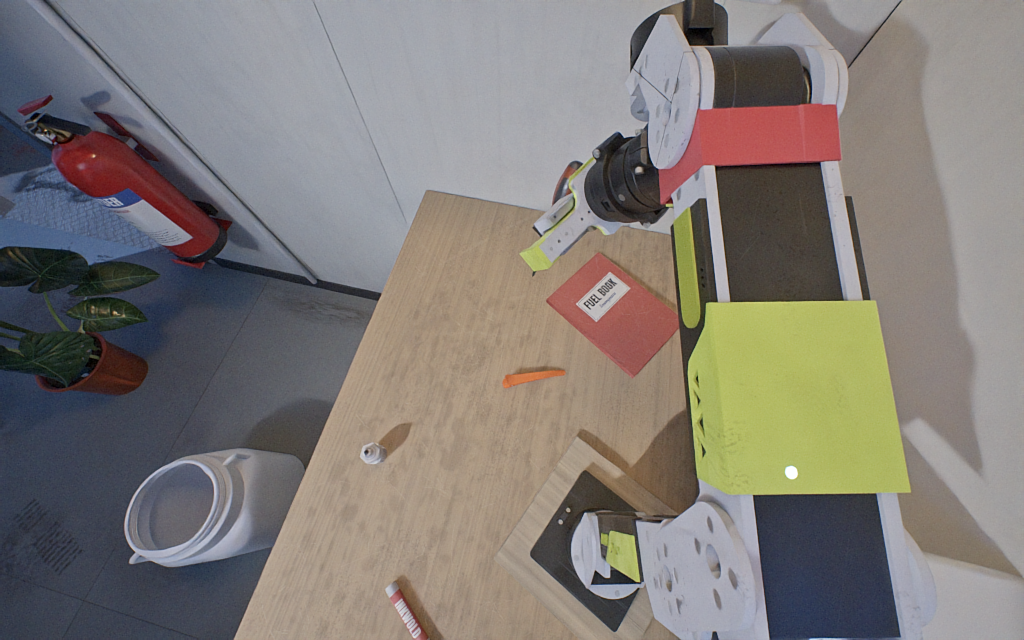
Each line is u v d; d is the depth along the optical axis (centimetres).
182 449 132.3
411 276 75.9
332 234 115.1
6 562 118.7
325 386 141.1
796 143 16.9
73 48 72.6
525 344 69.8
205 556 94.7
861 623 13.9
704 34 23.6
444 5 50.6
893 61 39.2
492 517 58.2
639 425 63.7
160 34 65.1
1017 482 22.4
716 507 15.8
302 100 70.9
